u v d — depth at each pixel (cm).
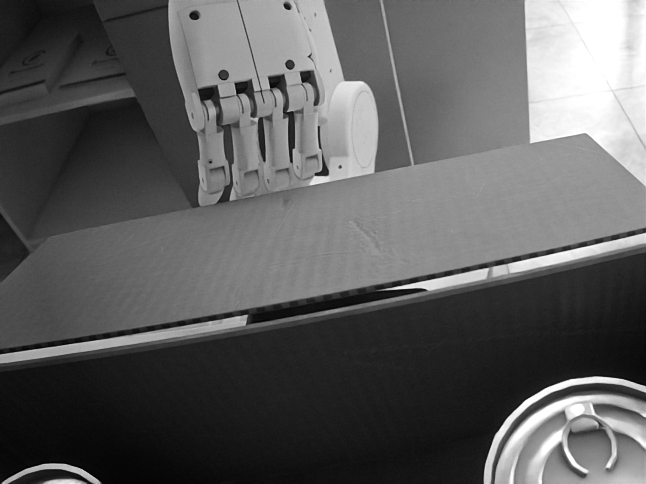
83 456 24.7
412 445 29.7
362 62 138.8
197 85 29.8
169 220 30.7
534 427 20.2
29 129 161.4
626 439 19.6
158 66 127.7
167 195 164.7
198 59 29.8
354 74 140.4
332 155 92.7
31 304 23.1
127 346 20.6
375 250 24.6
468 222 26.0
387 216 27.7
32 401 21.3
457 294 22.4
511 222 25.5
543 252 23.0
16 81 134.5
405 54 141.8
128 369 21.2
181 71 29.9
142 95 131.3
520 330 24.9
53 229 155.8
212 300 22.2
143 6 118.1
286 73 33.2
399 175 32.5
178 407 23.4
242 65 31.5
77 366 20.4
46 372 20.3
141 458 25.7
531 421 20.4
